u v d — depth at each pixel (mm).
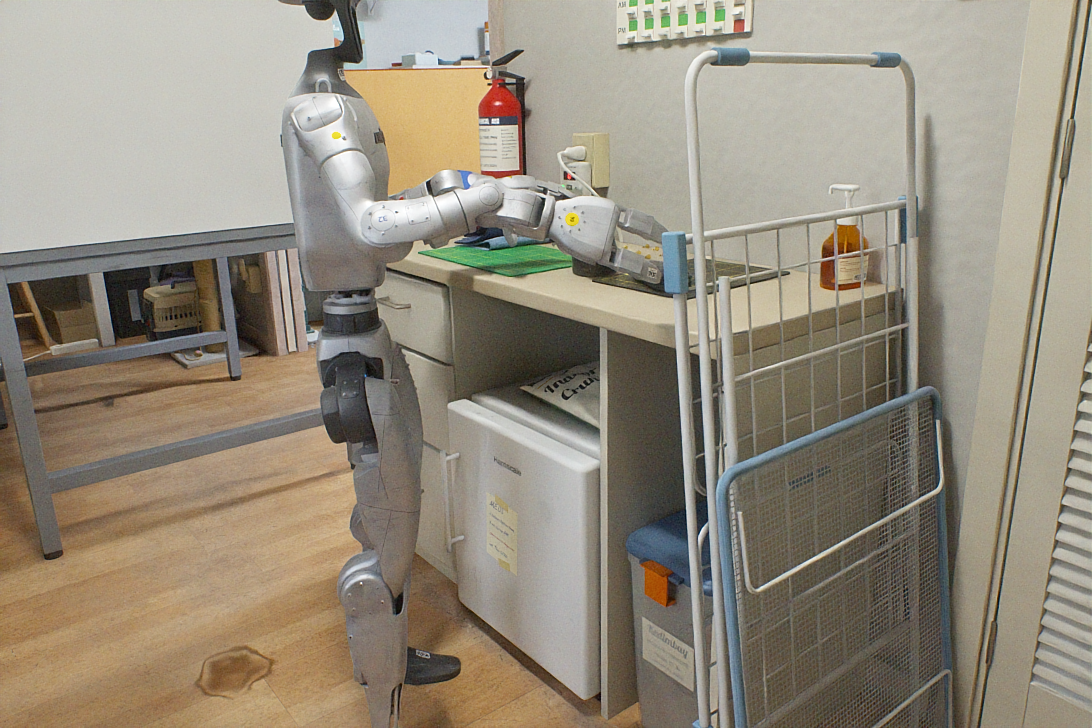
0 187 1928
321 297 4552
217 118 2181
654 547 1430
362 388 1260
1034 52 1181
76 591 2038
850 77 1418
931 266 1372
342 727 1570
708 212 1719
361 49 1277
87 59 1978
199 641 1835
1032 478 1314
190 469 2716
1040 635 1359
